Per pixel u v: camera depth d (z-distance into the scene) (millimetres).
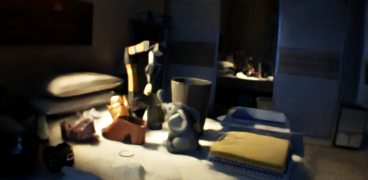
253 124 1128
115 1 2308
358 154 2259
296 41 2585
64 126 1043
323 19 2415
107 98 1710
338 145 2451
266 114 1201
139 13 2711
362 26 2662
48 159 719
